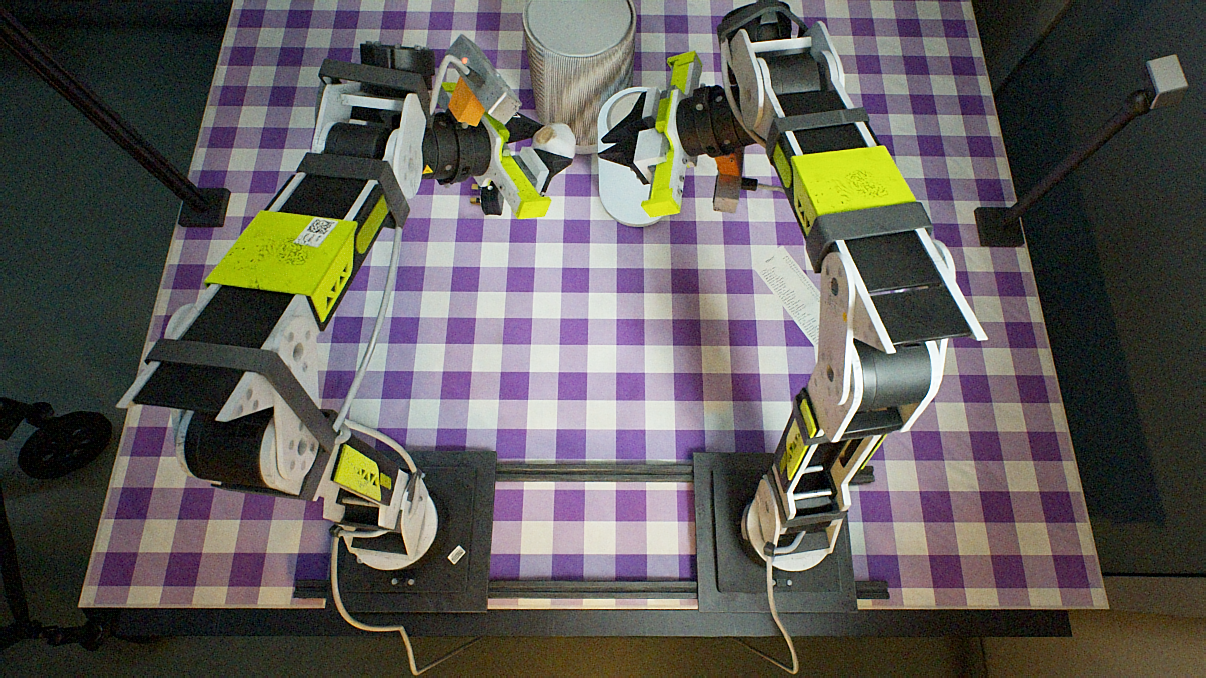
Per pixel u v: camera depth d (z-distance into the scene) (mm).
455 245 934
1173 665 916
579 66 784
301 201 468
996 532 814
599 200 962
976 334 374
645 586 768
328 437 437
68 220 1769
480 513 786
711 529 785
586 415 855
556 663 1430
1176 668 911
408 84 527
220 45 1972
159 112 1889
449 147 603
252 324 388
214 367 362
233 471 393
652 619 778
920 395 431
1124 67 986
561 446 841
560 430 848
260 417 395
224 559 789
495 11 1077
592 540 804
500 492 821
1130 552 954
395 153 510
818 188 443
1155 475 914
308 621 771
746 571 755
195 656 1423
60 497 1529
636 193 859
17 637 1130
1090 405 1042
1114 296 997
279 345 375
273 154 979
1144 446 934
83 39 1972
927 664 1441
